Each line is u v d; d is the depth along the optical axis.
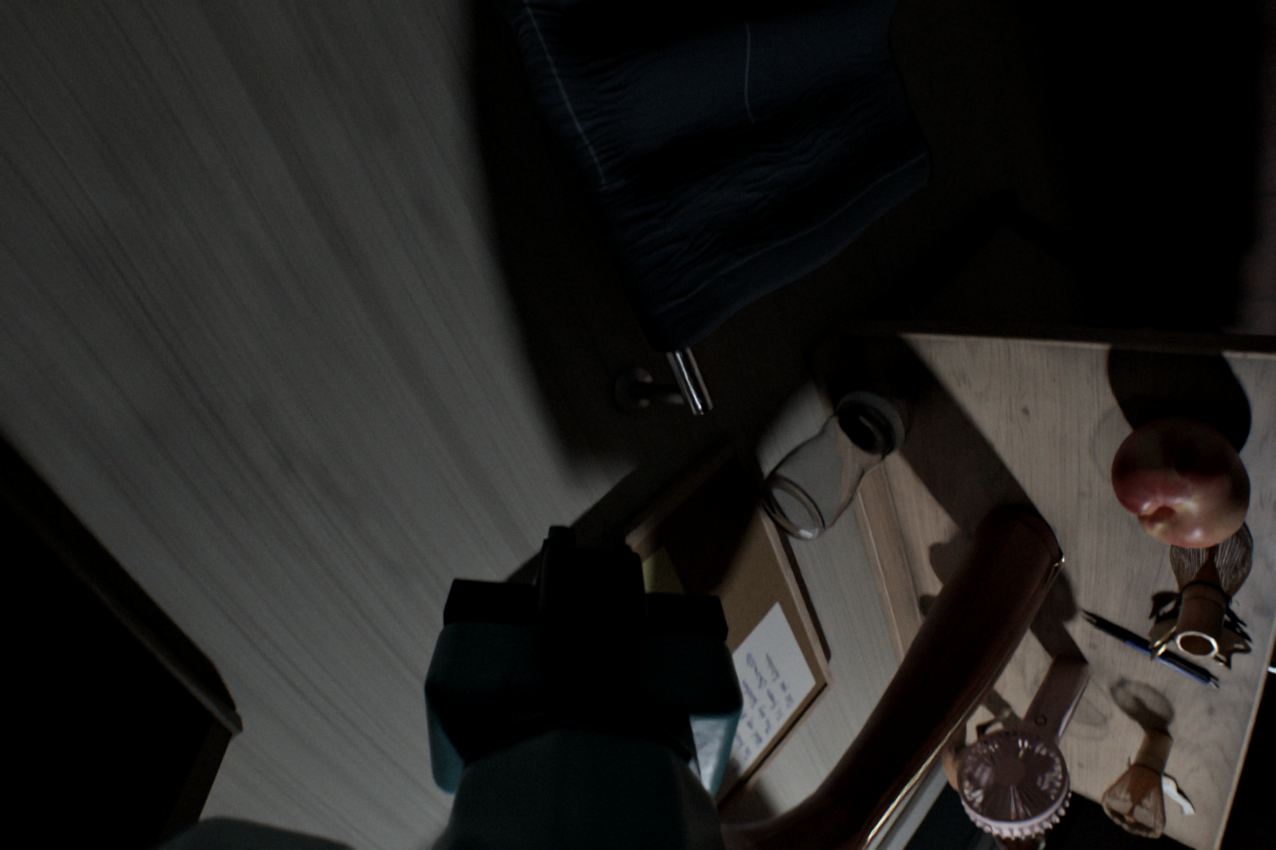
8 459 0.249
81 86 0.248
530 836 0.120
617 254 0.364
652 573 0.497
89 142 0.253
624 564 0.198
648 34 0.336
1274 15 0.776
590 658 0.170
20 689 0.245
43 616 0.249
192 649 0.309
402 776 0.397
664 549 0.501
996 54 0.814
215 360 0.304
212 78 0.282
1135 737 0.604
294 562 0.343
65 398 0.261
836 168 0.475
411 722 0.398
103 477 0.275
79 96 0.248
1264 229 0.932
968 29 0.756
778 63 0.410
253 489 0.324
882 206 0.510
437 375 0.386
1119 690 0.587
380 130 0.342
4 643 0.239
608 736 0.150
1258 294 0.992
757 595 0.581
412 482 0.384
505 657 0.180
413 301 0.371
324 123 0.322
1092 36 0.962
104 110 0.255
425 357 0.380
